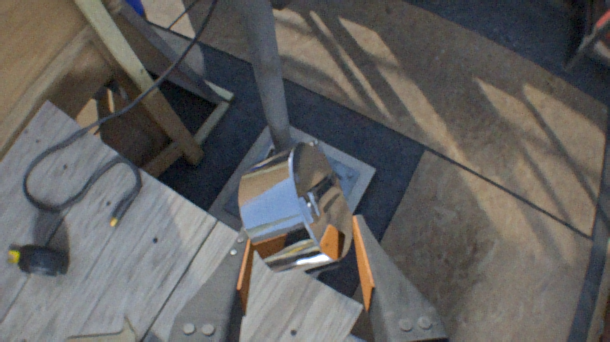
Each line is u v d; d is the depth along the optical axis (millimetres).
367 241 143
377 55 1564
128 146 1067
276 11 1697
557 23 1690
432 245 1217
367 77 1514
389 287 116
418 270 1184
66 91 661
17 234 413
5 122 514
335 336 363
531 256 1180
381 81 1504
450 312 1120
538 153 1350
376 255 134
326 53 1574
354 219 161
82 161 457
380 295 113
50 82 578
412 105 1452
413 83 1498
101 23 601
